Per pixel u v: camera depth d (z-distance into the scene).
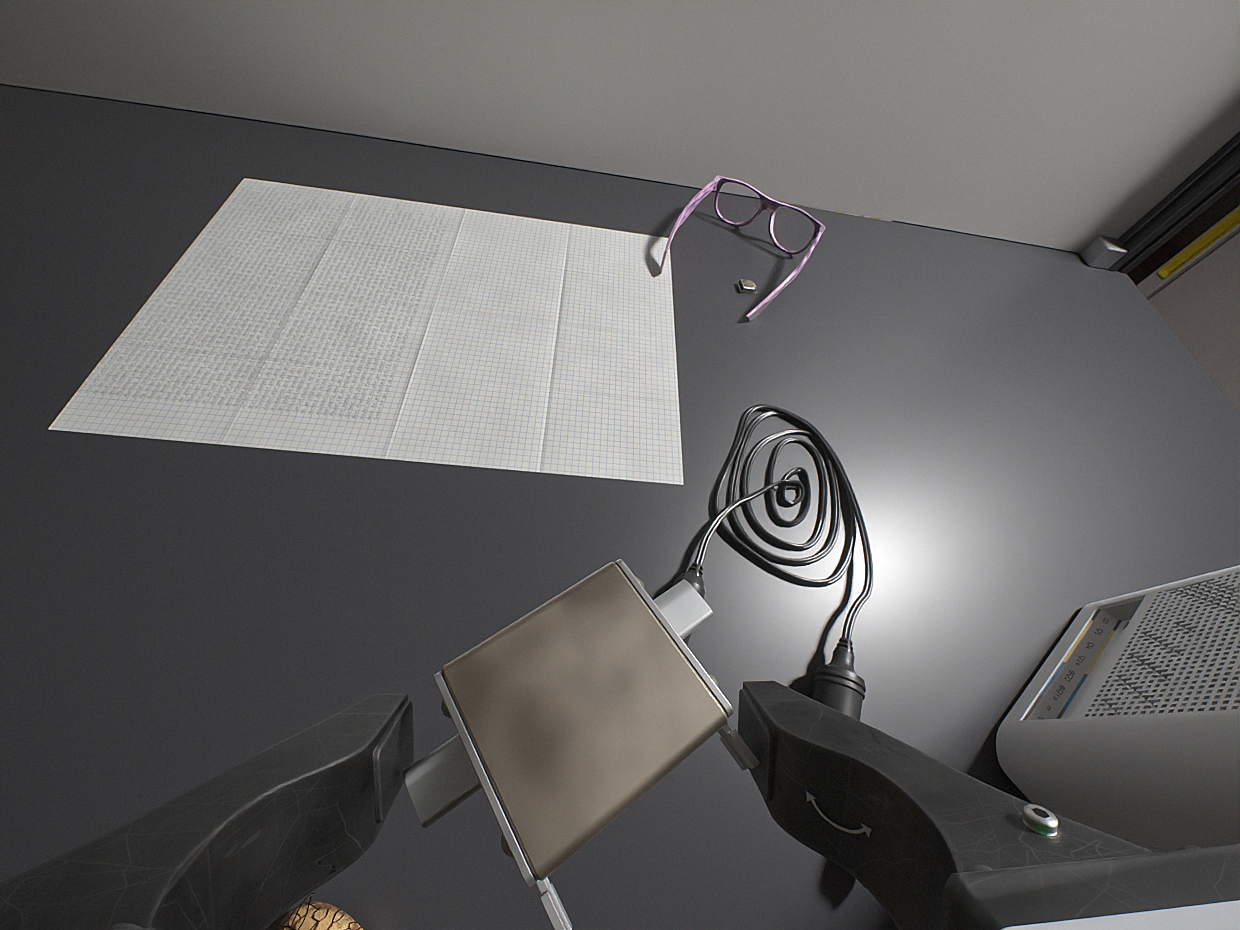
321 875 0.082
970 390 0.436
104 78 0.459
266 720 0.234
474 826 0.225
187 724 0.228
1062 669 0.290
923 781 0.078
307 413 0.324
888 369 0.434
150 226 0.393
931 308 0.493
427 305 0.391
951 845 0.065
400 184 0.470
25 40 0.433
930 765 0.083
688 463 0.349
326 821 0.082
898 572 0.328
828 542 0.328
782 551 0.323
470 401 0.349
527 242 0.451
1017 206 0.554
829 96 0.464
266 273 0.384
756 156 0.514
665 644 0.106
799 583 0.313
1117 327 0.529
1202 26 0.408
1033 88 0.453
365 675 0.250
